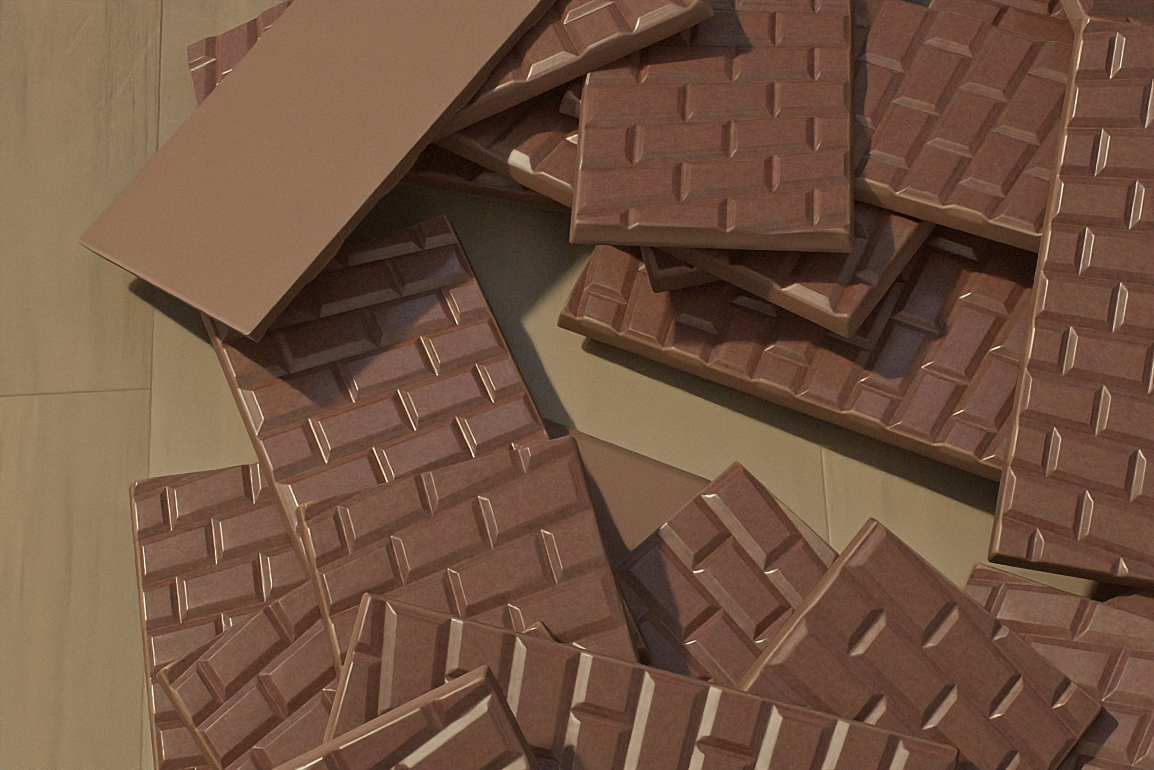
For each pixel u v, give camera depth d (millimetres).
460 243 868
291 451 832
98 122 909
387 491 795
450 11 867
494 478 797
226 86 883
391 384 841
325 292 858
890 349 836
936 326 839
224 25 924
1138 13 864
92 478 854
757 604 809
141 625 823
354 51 872
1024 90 856
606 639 780
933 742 749
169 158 874
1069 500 797
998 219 825
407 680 740
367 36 874
